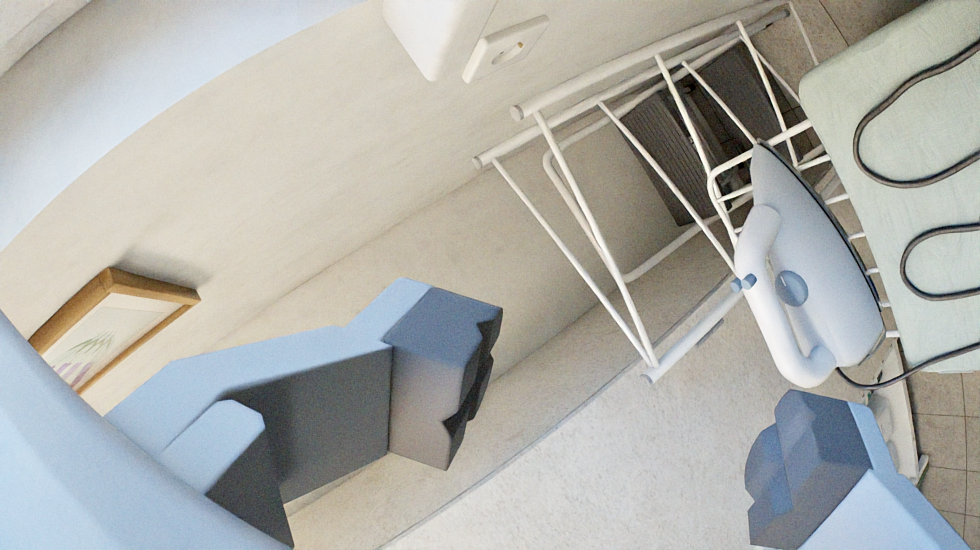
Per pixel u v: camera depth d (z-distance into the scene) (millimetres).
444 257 1244
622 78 1078
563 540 733
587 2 450
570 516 741
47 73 185
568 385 898
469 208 1275
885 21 733
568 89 539
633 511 772
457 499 705
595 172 1386
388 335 54
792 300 430
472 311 61
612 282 1363
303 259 871
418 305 60
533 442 758
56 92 188
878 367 1019
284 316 1123
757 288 404
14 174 176
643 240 1406
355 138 465
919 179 283
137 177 245
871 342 390
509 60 479
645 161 1242
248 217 467
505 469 722
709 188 566
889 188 319
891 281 360
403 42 271
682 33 605
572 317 1319
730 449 841
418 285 65
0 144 172
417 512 728
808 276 408
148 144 225
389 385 54
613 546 755
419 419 56
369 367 51
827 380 942
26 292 227
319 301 1150
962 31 175
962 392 950
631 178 1418
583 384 857
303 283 1142
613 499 764
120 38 203
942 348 321
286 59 254
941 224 279
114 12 201
